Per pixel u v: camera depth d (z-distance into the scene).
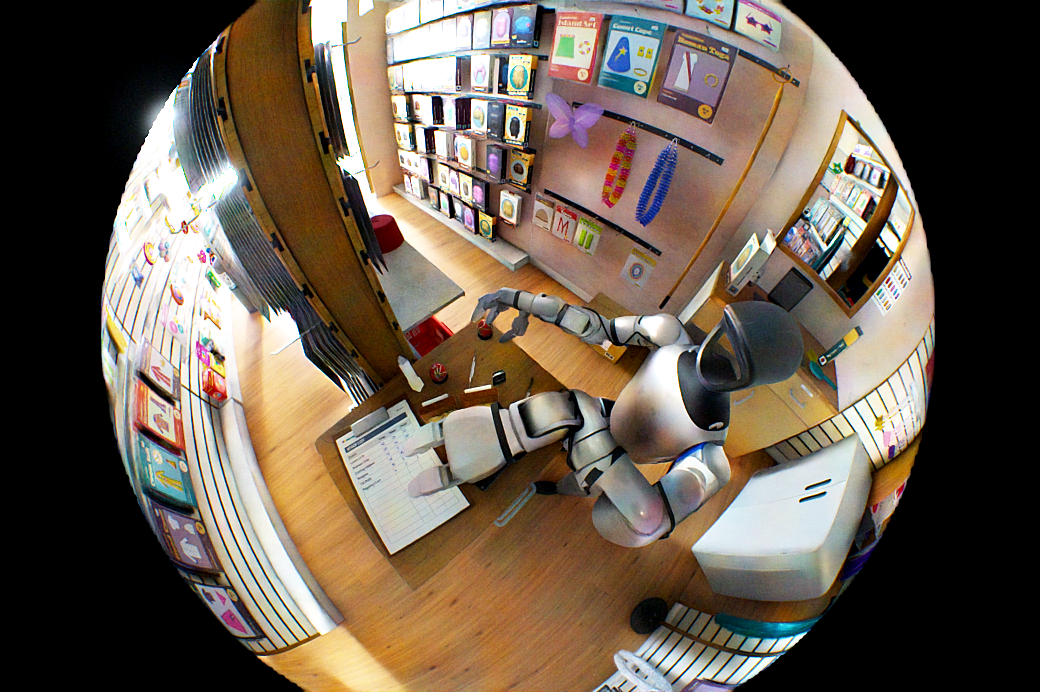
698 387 0.354
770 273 0.915
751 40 0.338
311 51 0.129
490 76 1.169
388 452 0.510
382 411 0.555
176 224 0.957
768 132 0.579
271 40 0.080
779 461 1.243
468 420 0.282
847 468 0.450
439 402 0.492
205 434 0.764
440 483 0.253
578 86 1.030
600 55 0.837
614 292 1.744
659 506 0.221
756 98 0.523
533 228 1.948
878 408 0.497
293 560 0.703
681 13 0.434
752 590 0.518
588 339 0.591
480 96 1.456
